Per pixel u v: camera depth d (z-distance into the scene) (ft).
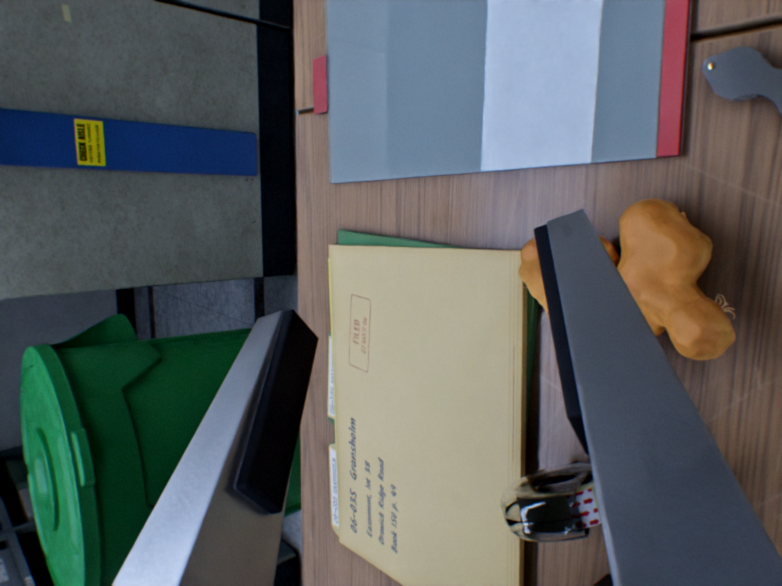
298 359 0.303
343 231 1.723
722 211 0.954
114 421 4.356
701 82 0.958
